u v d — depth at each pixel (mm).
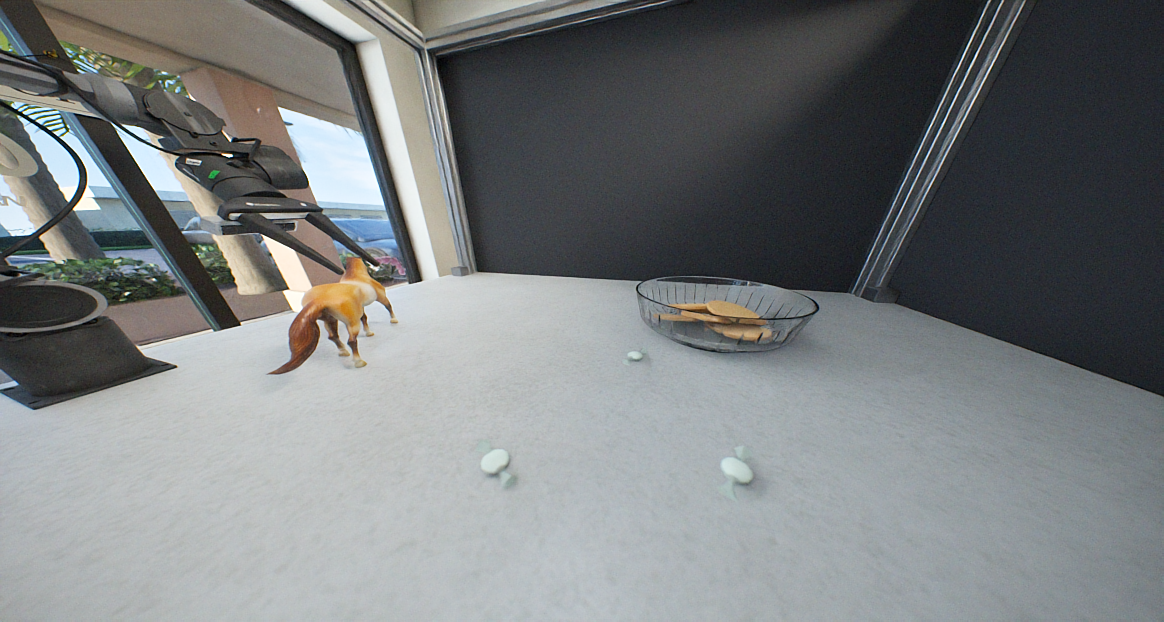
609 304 537
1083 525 143
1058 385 265
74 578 124
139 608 114
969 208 424
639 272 738
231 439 203
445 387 267
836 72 479
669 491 162
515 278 797
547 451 191
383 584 121
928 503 155
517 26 556
